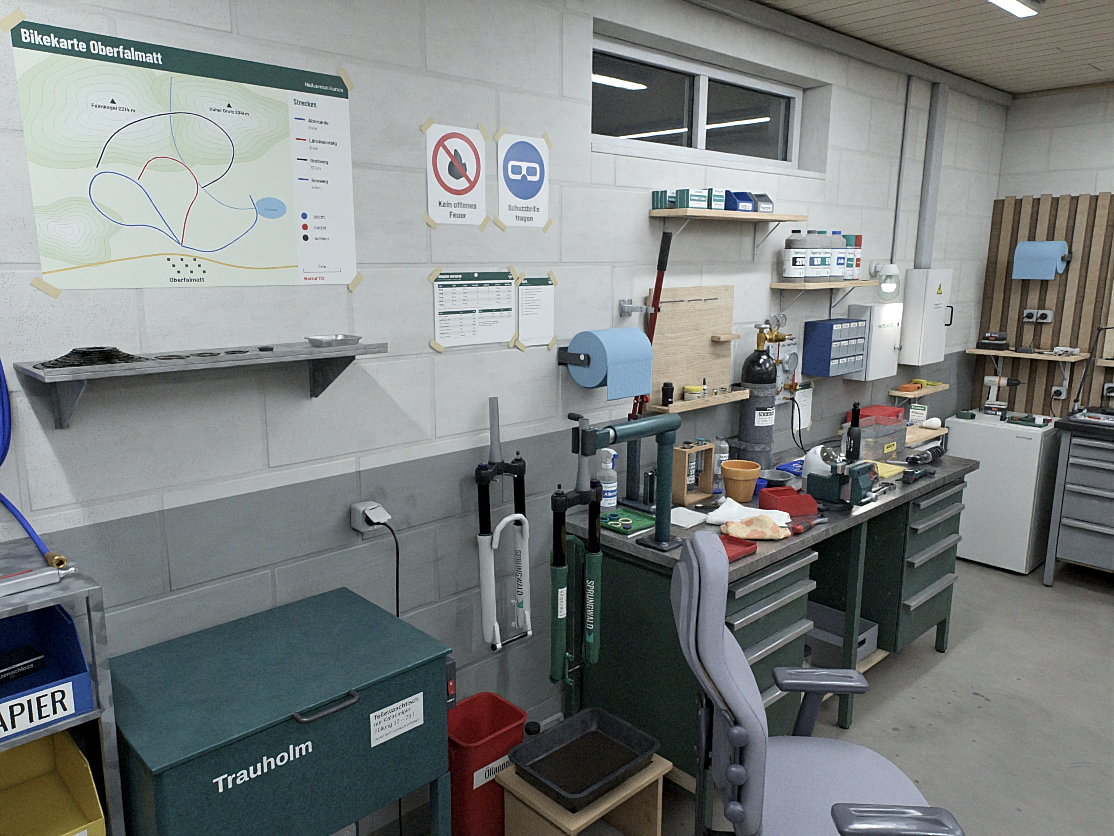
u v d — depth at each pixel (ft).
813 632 11.684
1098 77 14.720
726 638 5.929
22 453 5.528
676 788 8.524
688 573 5.854
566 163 8.492
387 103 6.987
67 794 5.620
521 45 7.873
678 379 10.116
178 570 6.344
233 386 6.424
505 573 8.746
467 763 7.809
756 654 8.297
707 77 10.489
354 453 7.264
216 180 6.113
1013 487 15.123
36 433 5.561
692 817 8.743
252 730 5.030
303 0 6.374
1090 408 15.496
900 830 5.189
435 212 7.469
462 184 7.629
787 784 6.379
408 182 7.236
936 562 11.626
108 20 5.512
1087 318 15.628
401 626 6.387
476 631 8.579
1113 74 14.488
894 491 10.262
